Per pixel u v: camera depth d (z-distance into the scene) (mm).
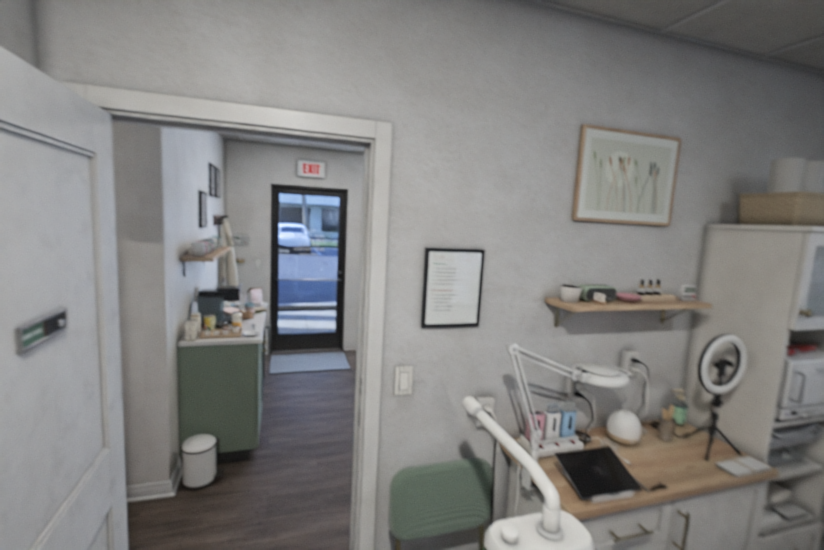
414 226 1483
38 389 828
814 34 1638
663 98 1740
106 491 1151
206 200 3466
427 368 1577
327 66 1321
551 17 1534
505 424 1724
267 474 2733
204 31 1205
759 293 1699
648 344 1906
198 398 2712
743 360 1692
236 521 2303
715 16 1541
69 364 954
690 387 1979
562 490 1409
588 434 1804
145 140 2214
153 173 2246
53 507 890
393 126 1411
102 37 1135
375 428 1531
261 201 4848
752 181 1966
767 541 1724
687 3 1464
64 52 1114
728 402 1811
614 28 1622
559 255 1690
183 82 1207
